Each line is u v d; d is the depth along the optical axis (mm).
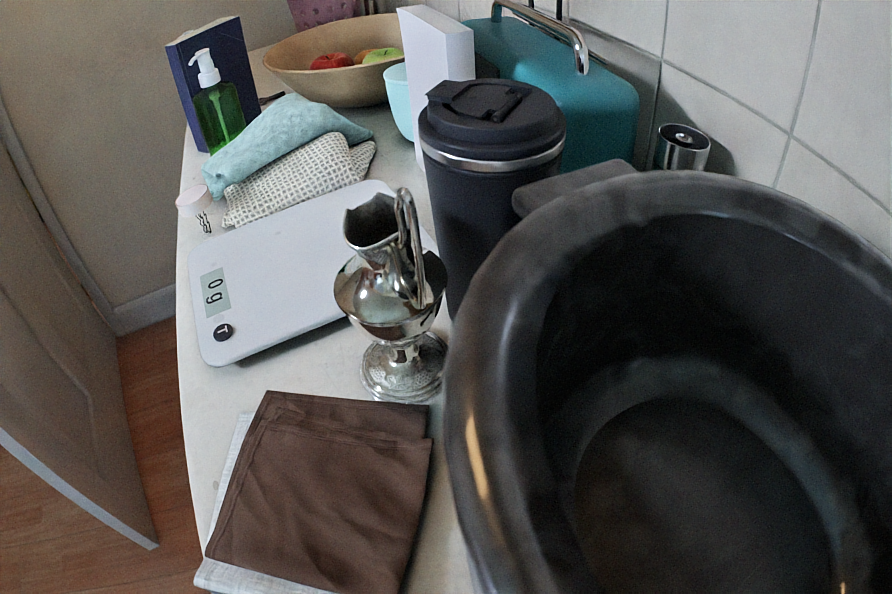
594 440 254
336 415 333
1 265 843
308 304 391
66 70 987
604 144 363
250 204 490
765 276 216
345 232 265
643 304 247
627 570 201
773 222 203
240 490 286
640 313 252
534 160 251
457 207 280
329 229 457
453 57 357
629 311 248
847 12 189
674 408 261
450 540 271
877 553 153
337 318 383
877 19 169
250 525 268
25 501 1134
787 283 209
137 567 1033
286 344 387
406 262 278
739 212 209
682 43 354
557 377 243
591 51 378
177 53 526
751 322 238
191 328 406
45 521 1094
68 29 912
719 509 214
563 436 252
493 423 136
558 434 252
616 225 207
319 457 302
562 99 336
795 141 286
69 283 1330
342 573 245
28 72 918
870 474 177
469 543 116
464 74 370
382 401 341
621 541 212
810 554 181
